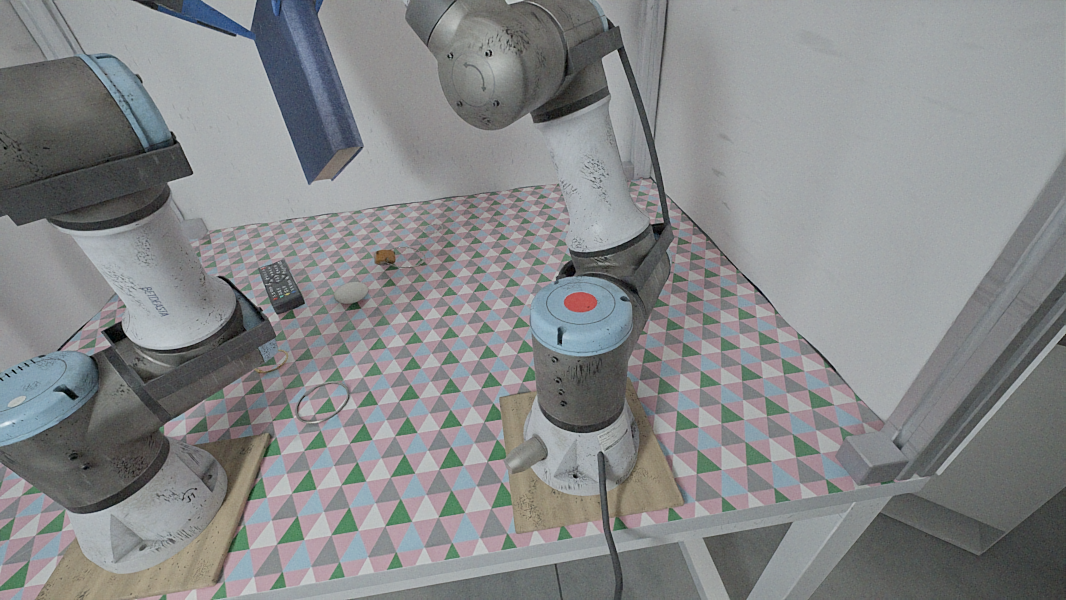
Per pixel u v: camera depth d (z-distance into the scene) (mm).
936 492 1148
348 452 540
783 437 505
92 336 775
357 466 524
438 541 448
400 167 1047
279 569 440
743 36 664
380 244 946
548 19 324
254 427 584
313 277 865
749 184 700
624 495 459
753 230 708
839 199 525
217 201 1038
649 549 1262
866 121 474
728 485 467
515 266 833
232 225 1077
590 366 373
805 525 587
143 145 294
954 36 382
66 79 265
